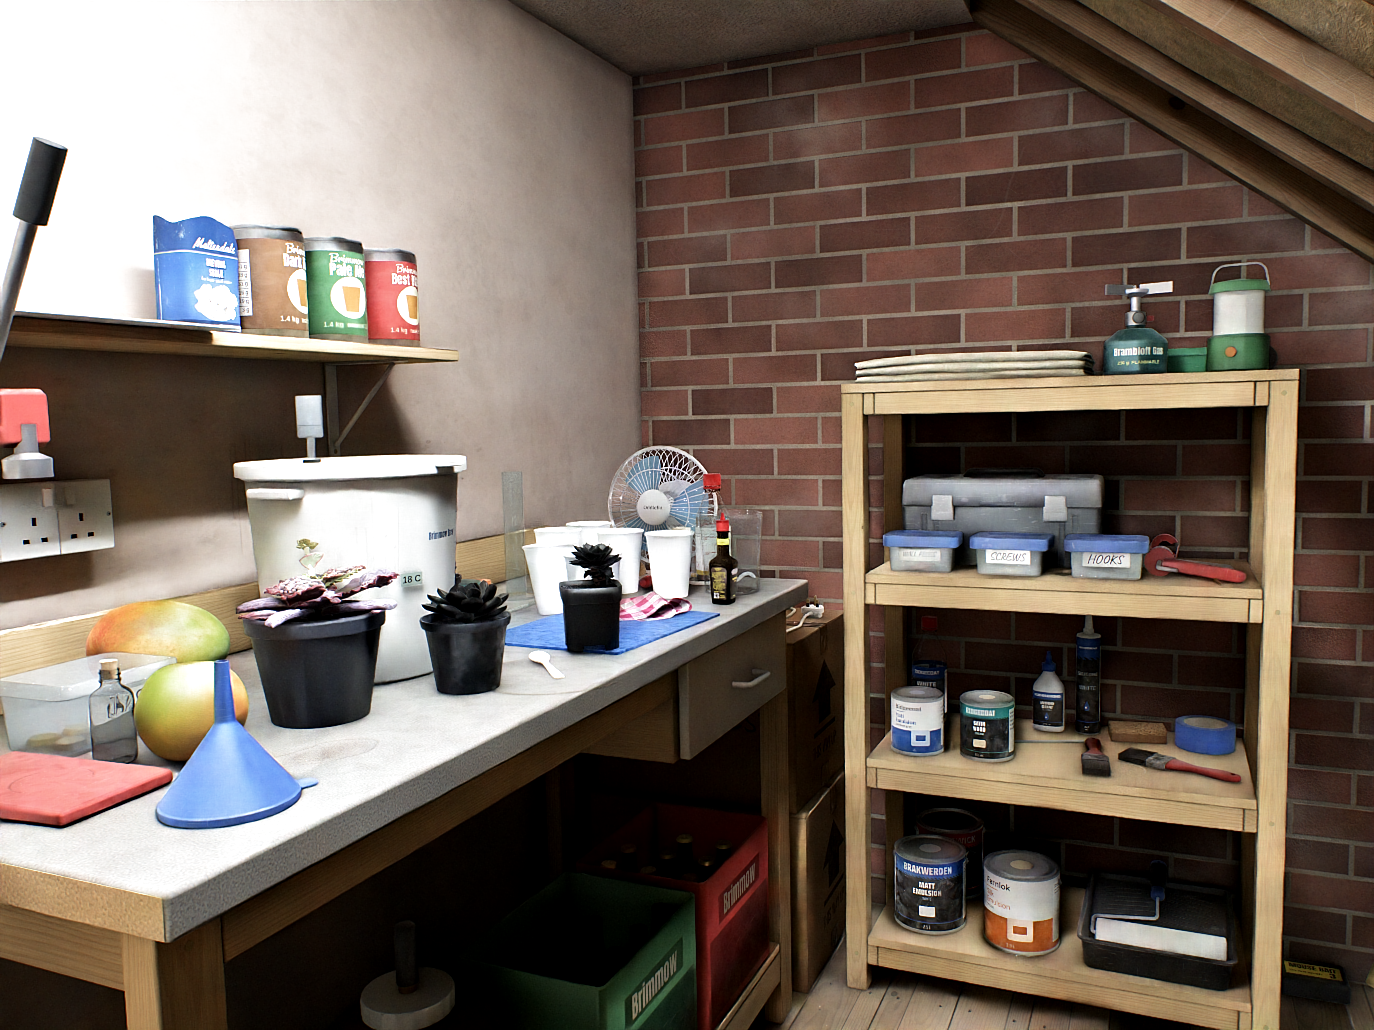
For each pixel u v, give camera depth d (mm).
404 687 1330
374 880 1865
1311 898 2267
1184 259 2249
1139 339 1952
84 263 1346
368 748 1084
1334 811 2234
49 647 1290
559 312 2402
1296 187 2116
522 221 2258
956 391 2073
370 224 1827
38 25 1286
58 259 1314
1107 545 2019
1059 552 2185
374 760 1045
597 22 2327
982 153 2390
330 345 1504
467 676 1281
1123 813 2023
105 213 1371
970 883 2407
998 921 2179
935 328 2467
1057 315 2359
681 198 2685
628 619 1712
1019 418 2411
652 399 2769
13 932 879
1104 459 2348
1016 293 2389
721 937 1845
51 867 807
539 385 2330
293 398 1672
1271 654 1896
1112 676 2384
